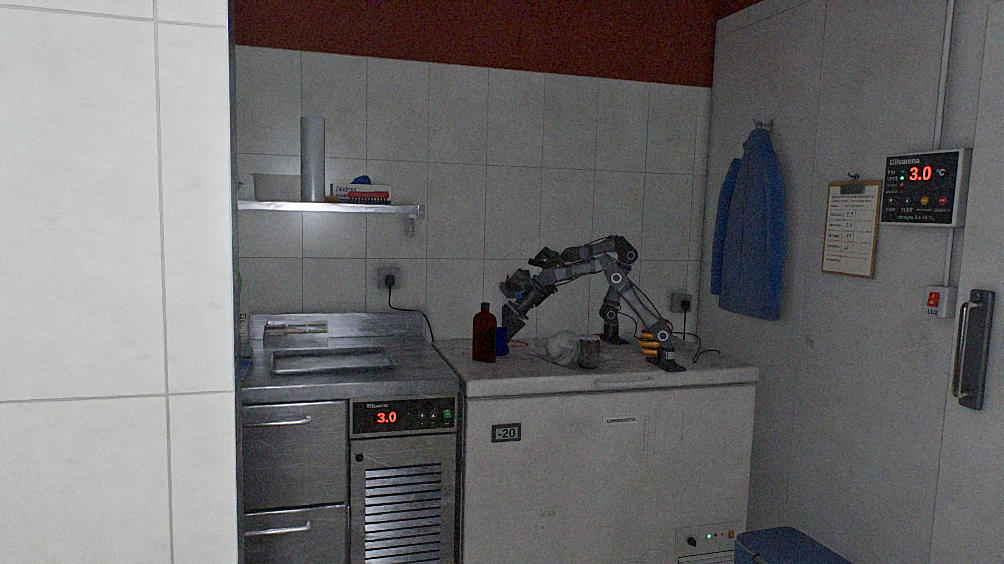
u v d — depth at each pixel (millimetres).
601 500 2316
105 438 724
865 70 2226
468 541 2193
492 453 2180
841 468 2335
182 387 739
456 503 2295
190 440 749
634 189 3022
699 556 2457
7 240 676
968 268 1797
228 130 723
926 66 2007
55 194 683
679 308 3099
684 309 3080
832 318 2372
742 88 2855
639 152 3007
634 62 2957
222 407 755
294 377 2053
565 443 2251
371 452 2065
